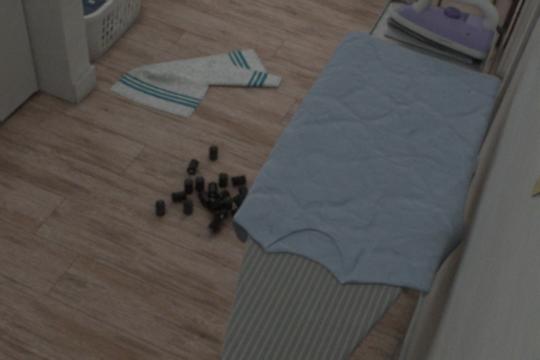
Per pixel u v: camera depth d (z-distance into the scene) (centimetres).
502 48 331.6
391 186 140.6
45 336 206.9
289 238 129.4
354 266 126.3
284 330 116.4
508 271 74.1
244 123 278.1
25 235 230.7
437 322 138.6
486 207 128.4
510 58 307.9
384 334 219.2
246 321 116.8
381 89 161.3
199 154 264.0
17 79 260.5
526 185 85.9
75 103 275.8
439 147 150.0
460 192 141.1
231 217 244.8
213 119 277.8
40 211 238.1
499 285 76.7
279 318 117.8
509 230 85.6
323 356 113.8
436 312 151.0
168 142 266.6
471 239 134.0
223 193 246.5
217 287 224.6
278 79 298.2
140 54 300.9
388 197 138.5
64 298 216.2
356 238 130.7
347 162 144.0
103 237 233.4
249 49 310.4
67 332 208.5
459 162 146.7
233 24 322.6
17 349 203.2
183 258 231.0
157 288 222.1
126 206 243.4
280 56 309.9
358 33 174.3
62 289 218.3
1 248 226.3
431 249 129.8
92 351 205.2
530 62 157.7
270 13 331.6
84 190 246.3
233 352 112.7
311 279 123.9
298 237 129.8
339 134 149.5
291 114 284.6
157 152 262.5
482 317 80.2
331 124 151.2
